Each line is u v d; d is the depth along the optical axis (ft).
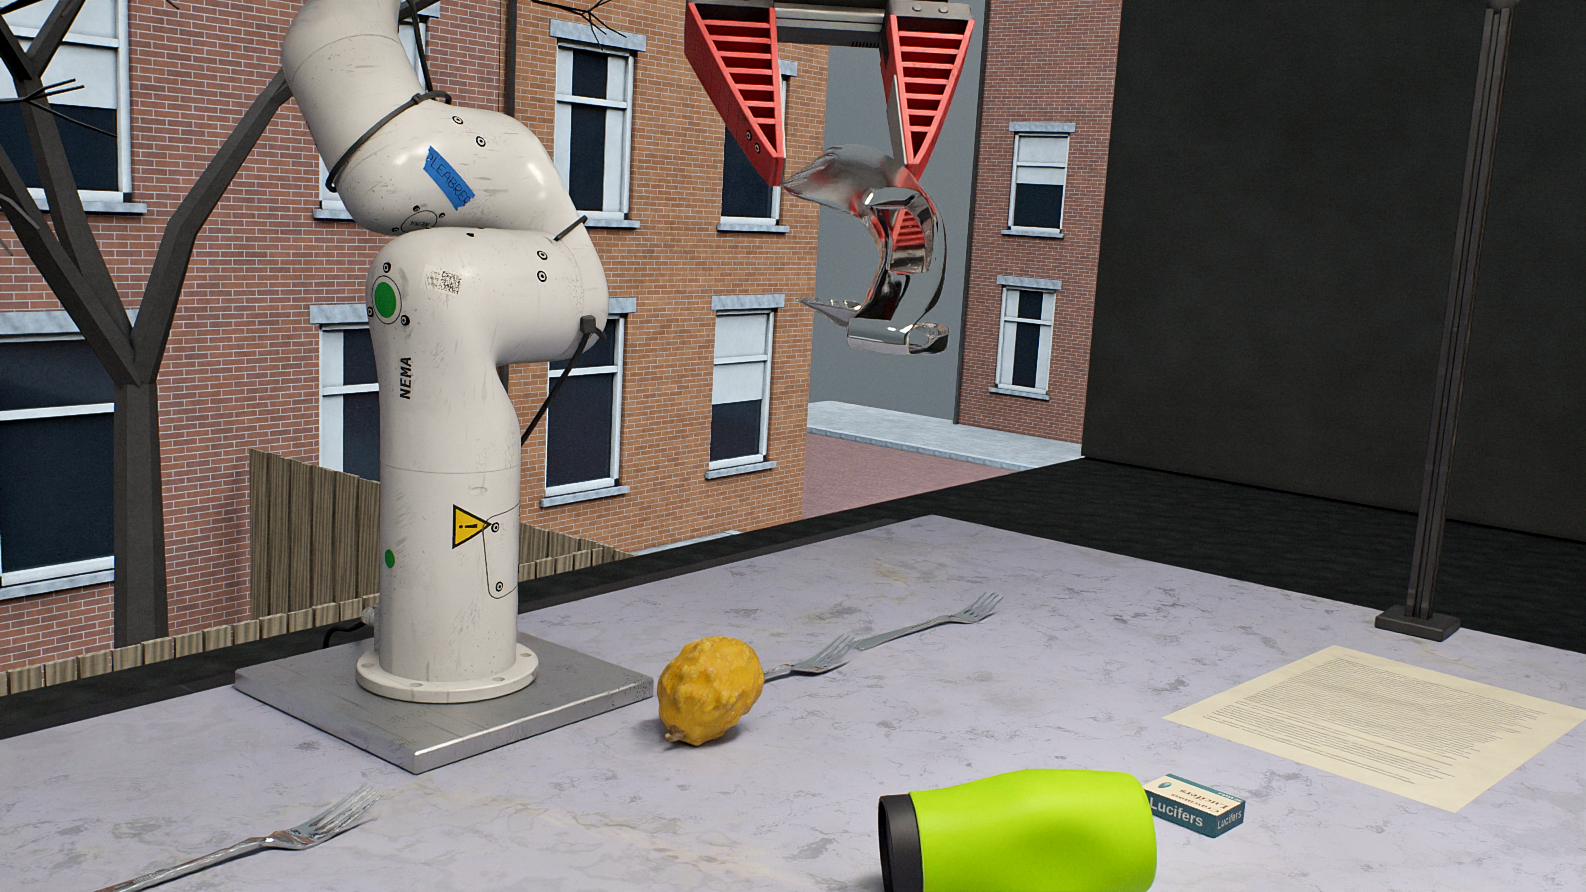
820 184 1.963
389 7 3.351
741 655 3.096
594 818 2.723
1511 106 20.189
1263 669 3.876
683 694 3.042
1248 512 21.066
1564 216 19.904
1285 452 22.698
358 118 3.157
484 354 3.081
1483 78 4.069
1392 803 3.012
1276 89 22.235
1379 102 21.297
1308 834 2.834
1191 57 23.039
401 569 3.151
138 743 2.954
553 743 3.079
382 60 3.231
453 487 3.105
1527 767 3.263
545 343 3.254
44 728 3.029
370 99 3.172
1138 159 23.777
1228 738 3.336
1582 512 20.120
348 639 12.972
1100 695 3.590
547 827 2.673
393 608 3.179
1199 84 22.999
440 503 3.107
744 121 2.029
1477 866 2.732
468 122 3.291
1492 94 4.058
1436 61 20.748
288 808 2.692
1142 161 23.736
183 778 2.797
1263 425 22.880
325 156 3.217
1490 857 2.775
